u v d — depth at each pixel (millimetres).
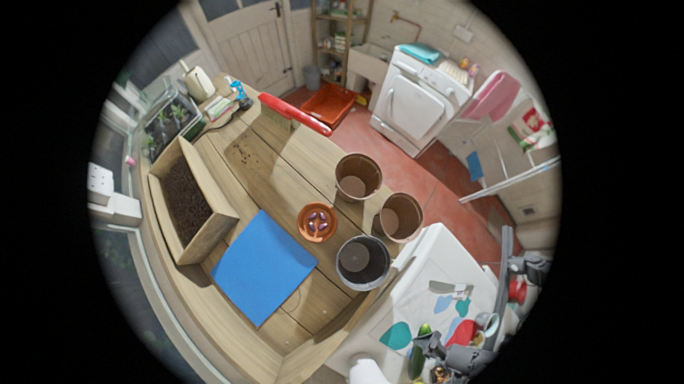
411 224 262
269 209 319
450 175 1302
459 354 113
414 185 1259
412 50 618
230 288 257
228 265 273
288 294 260
